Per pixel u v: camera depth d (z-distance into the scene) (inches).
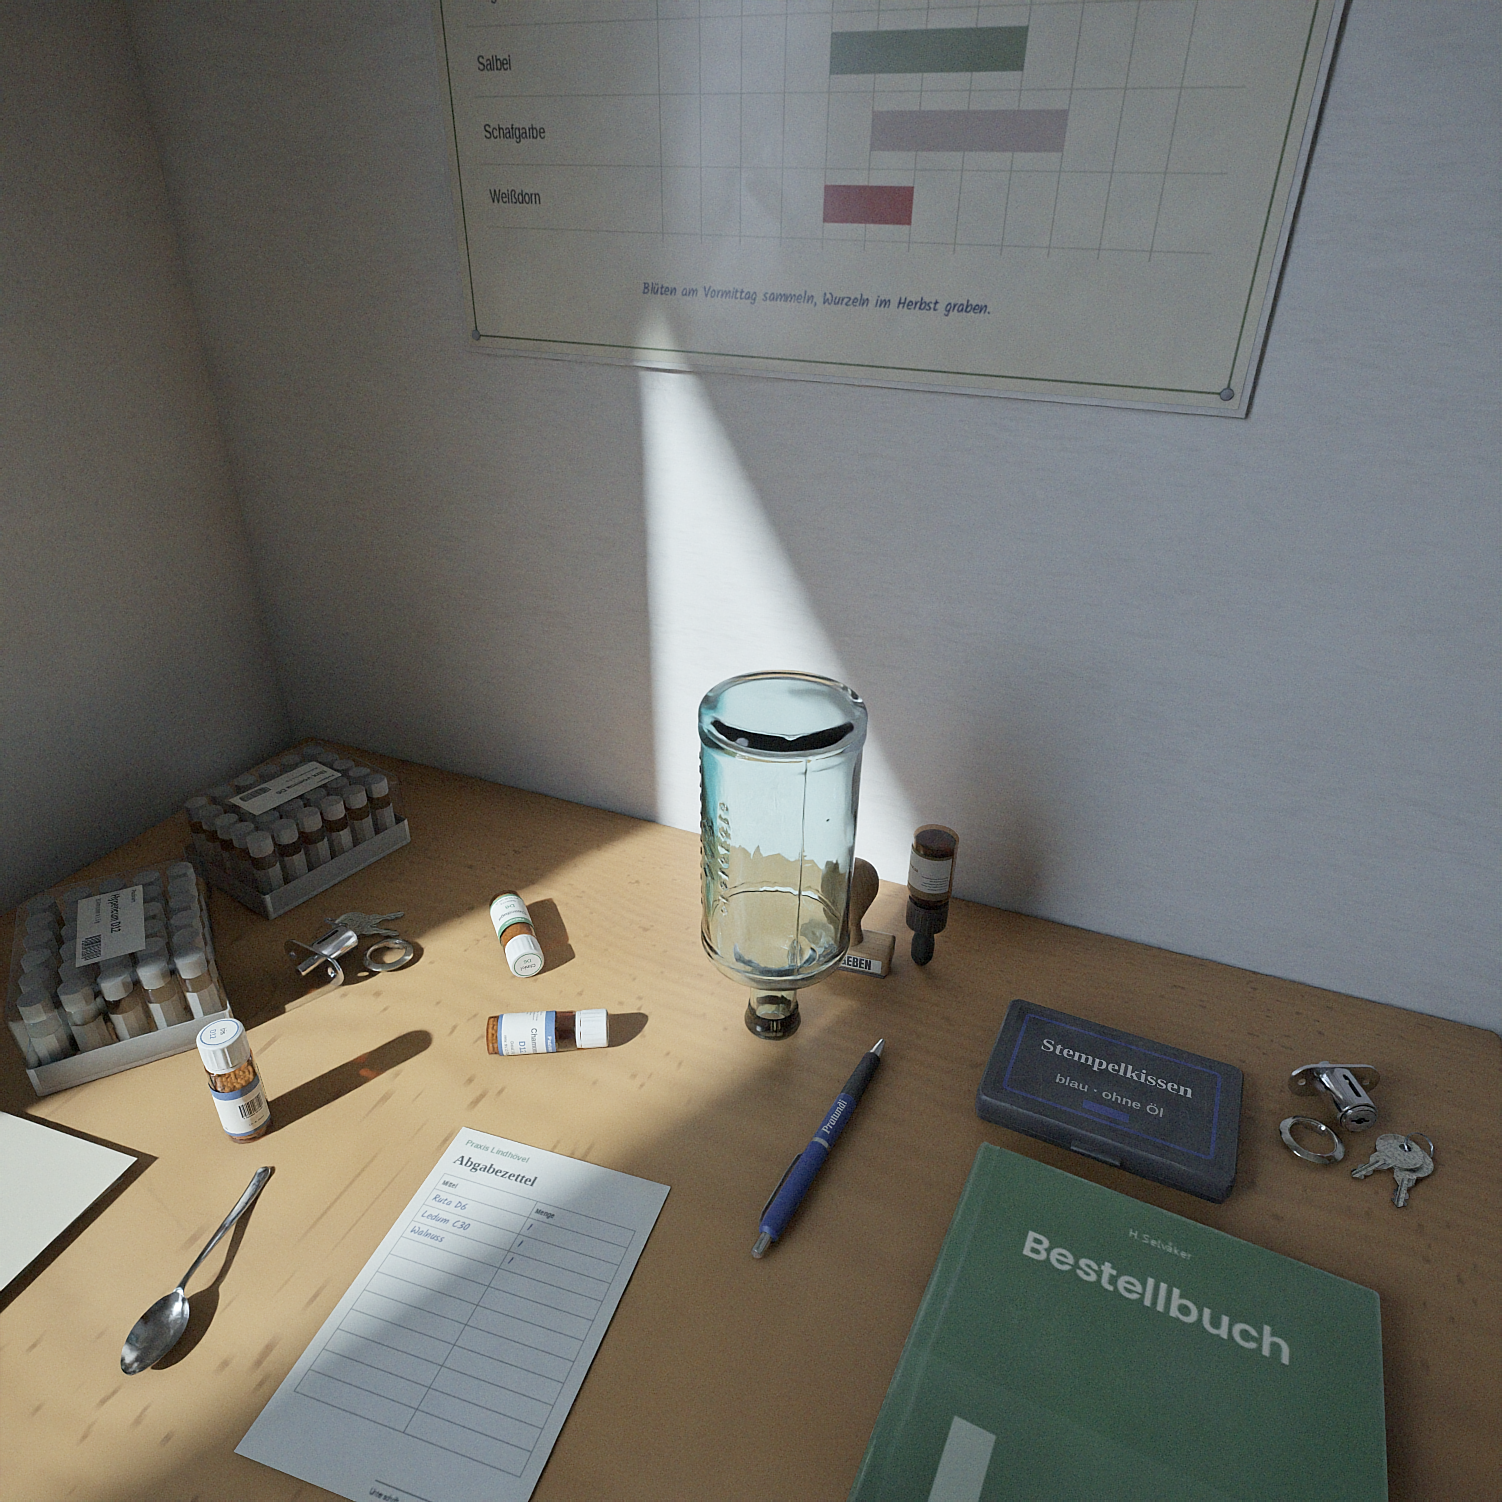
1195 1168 17.63
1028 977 22.76
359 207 23.33
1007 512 20.77
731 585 23.99
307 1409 14.50
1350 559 18.75
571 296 22.13
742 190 19.80
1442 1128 19.26
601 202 20.96
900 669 23.27
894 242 19.17
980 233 18.55
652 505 23.85
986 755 23.41
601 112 20.16
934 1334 15.00
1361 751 20.19
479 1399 14.65
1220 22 15.95
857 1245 16.93
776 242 19.99
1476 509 17.66
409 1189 17.73
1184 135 16.76
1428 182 15.98
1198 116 16.58
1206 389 18.27
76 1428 14.27
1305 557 19.03
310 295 24.90
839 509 22.12
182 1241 16.79
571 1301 15.96
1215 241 17.24
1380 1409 14.17
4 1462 13.88
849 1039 21.02
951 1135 18.93
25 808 24.96
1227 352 17.89
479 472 25.31
